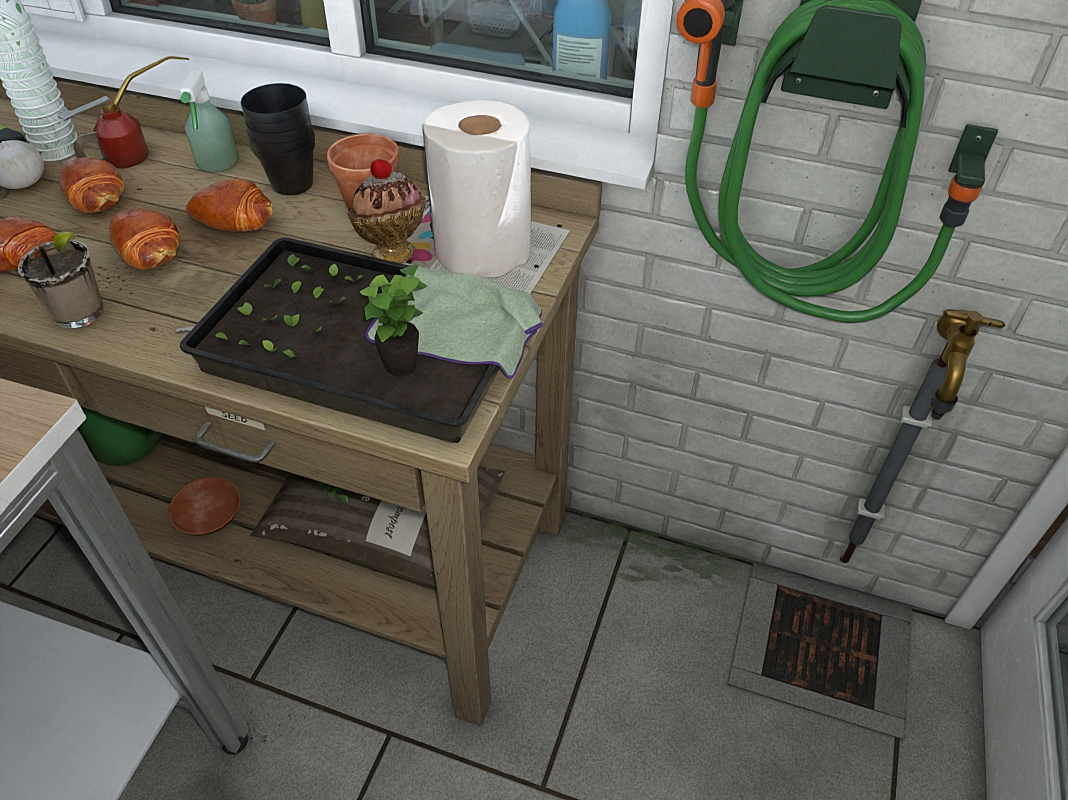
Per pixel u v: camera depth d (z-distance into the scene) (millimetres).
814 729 1630
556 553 1900
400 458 1050
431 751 1597
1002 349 1308
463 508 1125
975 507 1554
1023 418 1386
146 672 1444
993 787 1516
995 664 1644
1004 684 1579
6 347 1224
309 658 1722
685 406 1624
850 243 1247
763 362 1493
